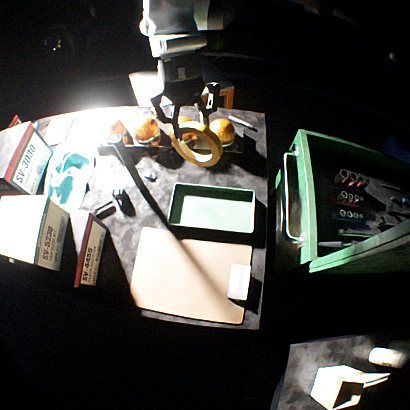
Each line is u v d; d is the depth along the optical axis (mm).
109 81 2377
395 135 2079
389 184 822
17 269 605
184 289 594
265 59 1744
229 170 723
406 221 230
